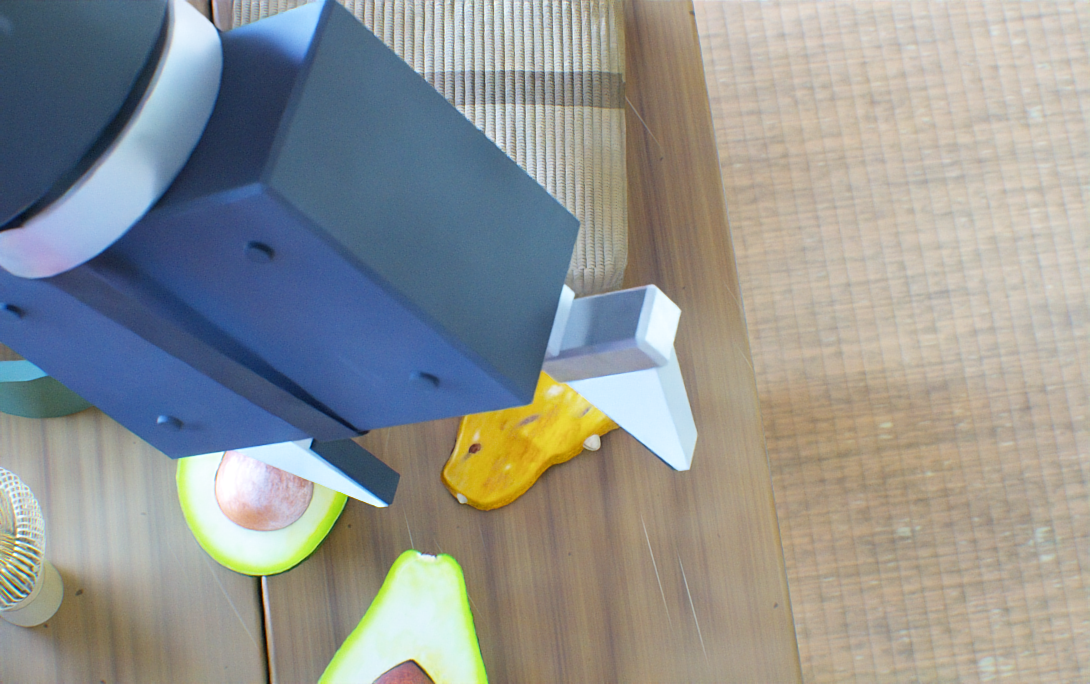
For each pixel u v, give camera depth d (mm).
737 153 1643
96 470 851
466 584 834
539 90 857
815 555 1547
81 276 450
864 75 1661
